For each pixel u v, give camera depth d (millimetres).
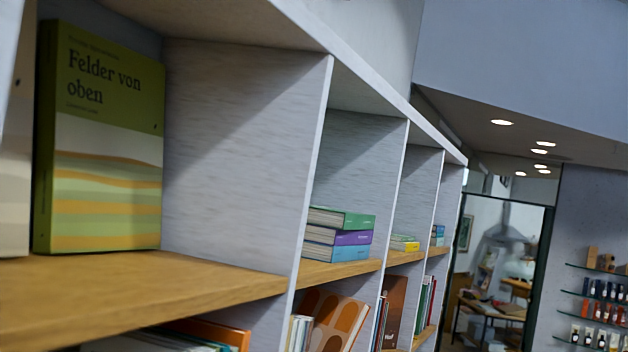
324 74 976
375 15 2198
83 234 850
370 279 1561
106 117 894
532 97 3194
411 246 1995
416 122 1625
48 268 721
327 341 1458
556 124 3334
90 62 862
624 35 3465
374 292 1556
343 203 1590
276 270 986
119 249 922
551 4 3199
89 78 860
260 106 1006
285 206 986
